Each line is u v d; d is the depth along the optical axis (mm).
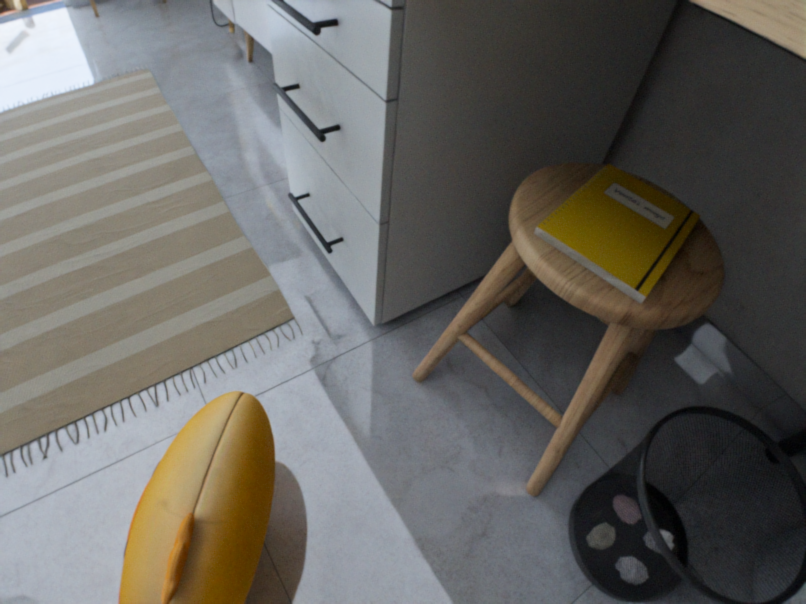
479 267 995
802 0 149
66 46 1792
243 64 1707
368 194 681
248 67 1691
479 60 554
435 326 976
